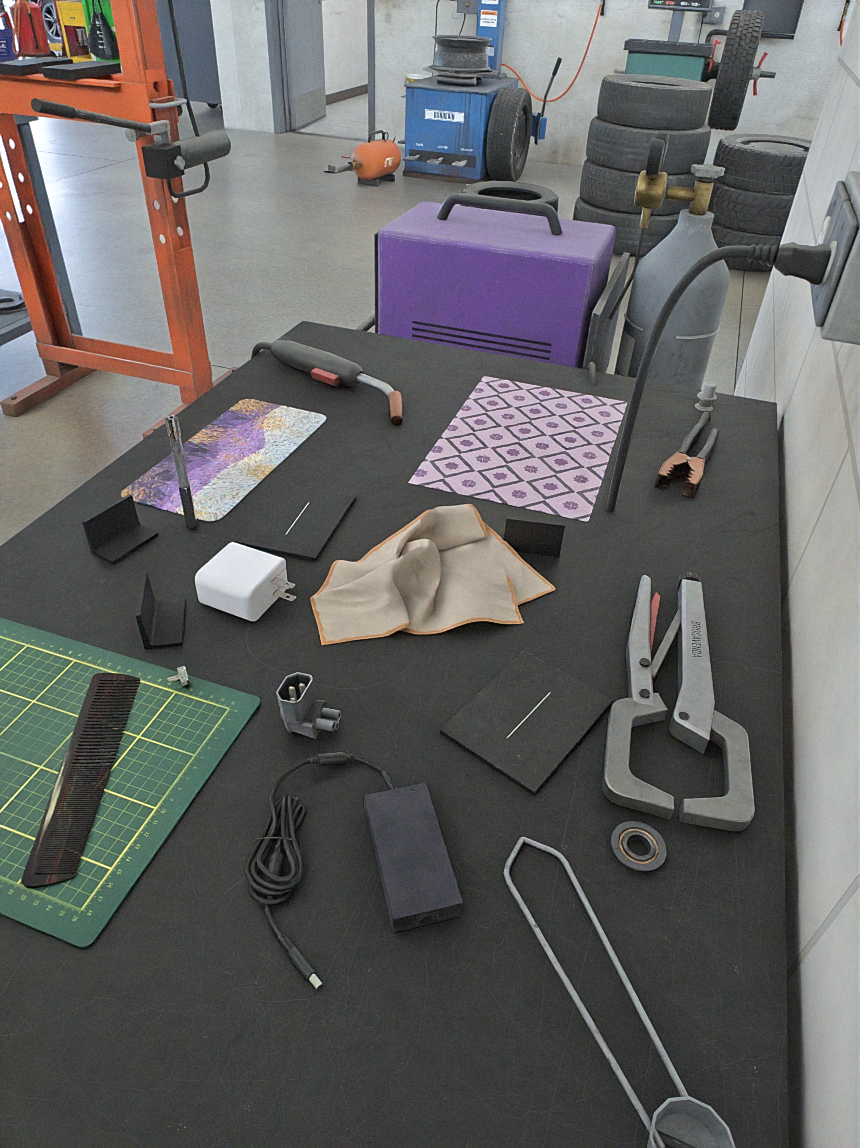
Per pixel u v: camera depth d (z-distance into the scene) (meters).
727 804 0.547
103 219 4.760
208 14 6.934
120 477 0.886
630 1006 0.456
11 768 0.568
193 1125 0.401
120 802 0.549
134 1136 0.397
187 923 0.485
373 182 5.683
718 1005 0.458
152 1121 0.402
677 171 4.290
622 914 0.500
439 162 5.642
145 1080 0.417
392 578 0.697
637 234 4.449
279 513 0.832
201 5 6.909
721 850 0.539
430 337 1.570
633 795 0.551
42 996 0.448
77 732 0.591
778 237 4.289
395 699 0.637
